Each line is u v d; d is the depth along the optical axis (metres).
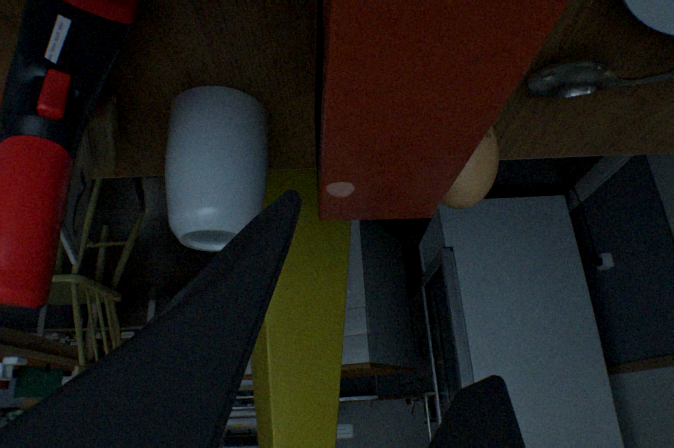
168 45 0.266
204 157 0.281
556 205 2.229
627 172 1.819
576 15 0.258
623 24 0.265
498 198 2.246
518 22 0.138
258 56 0.279
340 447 5.355
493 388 0.107
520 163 1.992
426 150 0.206
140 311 4.391
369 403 5.151
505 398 0.104
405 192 0.246
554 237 2.164
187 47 0.269
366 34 0.140
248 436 3.615
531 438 1.819
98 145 0.313
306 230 0.781
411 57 0.150
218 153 0.283
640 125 0.371
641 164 1.727
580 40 0.278
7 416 5.311
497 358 1.947
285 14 0.250
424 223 2.602
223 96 0.299
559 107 0.344
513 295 2.055
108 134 0.302
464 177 0.302
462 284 2.075
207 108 0.294
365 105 0.173
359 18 0.134
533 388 1.897
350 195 0.245
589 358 1.942
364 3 0.129
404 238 2.822
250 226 0.081
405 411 5.510
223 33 0.260
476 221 2.197
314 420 0.694
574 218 2.260
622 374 1.886
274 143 0.370
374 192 0.244
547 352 1.955
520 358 1.946
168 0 0.237
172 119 0.304
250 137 0.300
